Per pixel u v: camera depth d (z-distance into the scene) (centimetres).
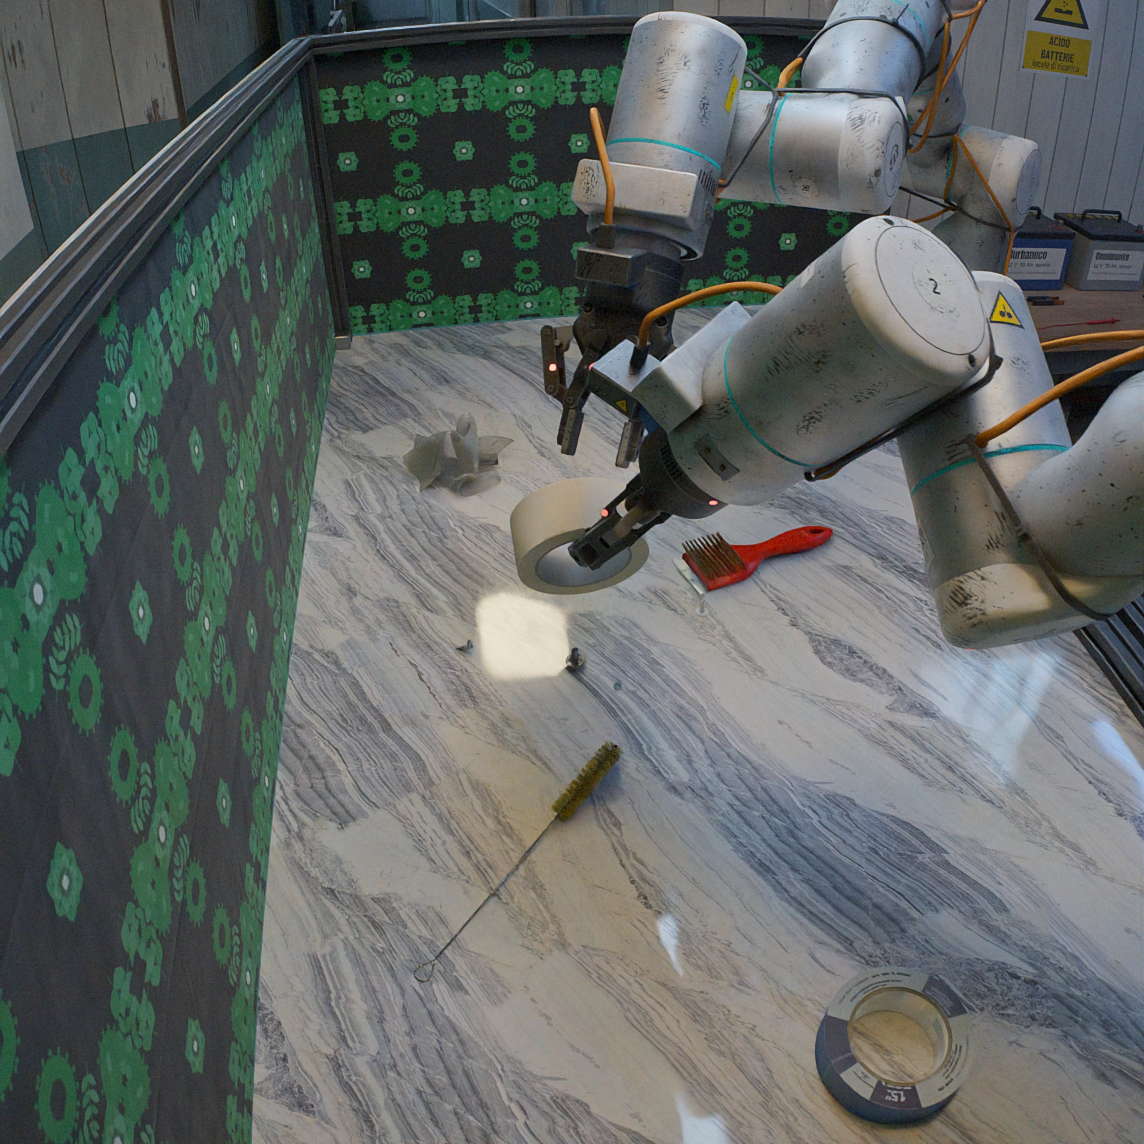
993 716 92.0
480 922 75.7
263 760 83.9
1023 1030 65.0
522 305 171.9
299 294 129.4
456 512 123.4
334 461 134.8
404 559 115.6
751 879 78.3
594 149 154.5
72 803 42.9
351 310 167.3
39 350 39.3
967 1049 60.8
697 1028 67.6
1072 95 211.7
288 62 110.7
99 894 44.2
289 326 119.6
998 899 74.9
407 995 70.3
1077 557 42.0
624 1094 63.5
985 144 112.3
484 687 97.8
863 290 40.9
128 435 56.8
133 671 54.0
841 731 91.4
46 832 39.5
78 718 45.1
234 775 73.5
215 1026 58.2
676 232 67.4
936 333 41.5
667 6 191.2
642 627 104.6
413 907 76.9
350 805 85.6
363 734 92.7
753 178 73.3
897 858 79.1
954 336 42.0
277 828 83.4
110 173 204.4
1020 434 45.6
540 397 148.6
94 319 44.8
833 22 74.1
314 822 84.0
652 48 65.4
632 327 71.6
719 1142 60.2
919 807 83.5
